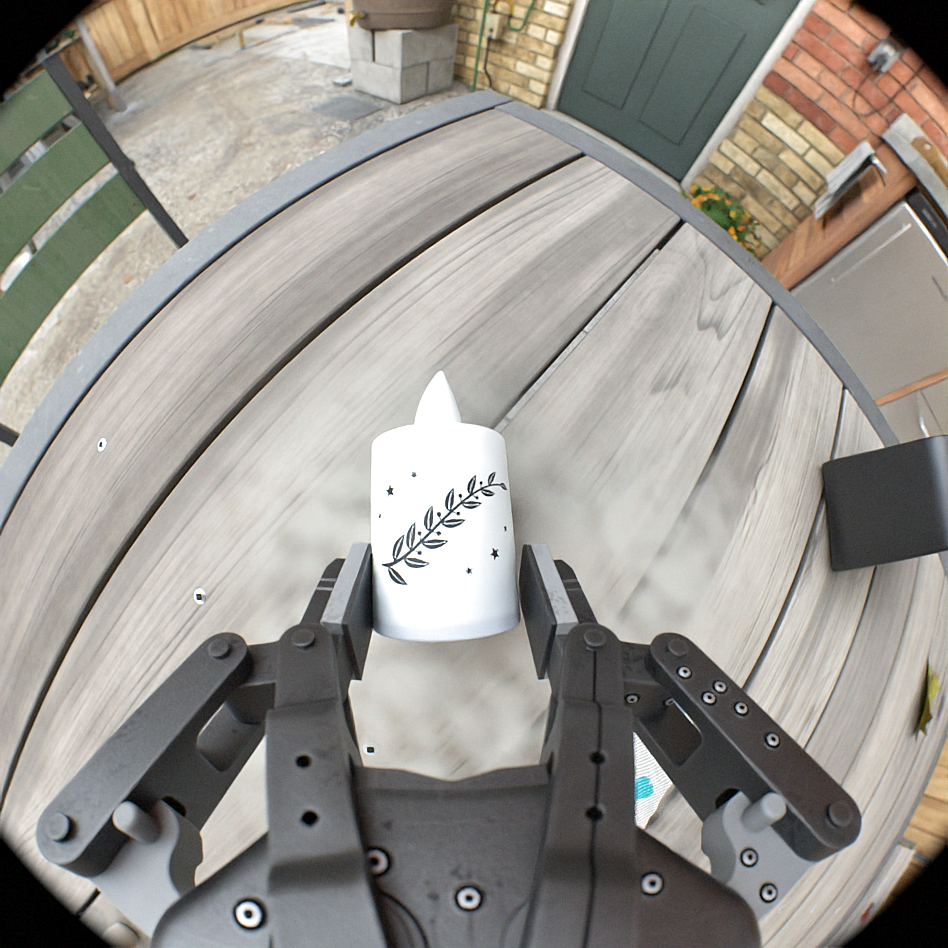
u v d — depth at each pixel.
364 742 0.113
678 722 0.066
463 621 0.087
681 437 0.160
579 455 0.151
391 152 0.185
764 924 0.089
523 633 0.131
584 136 0.218
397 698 0.120
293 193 0.168
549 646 0.081
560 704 0.057
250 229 0.160
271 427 0.137
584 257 0.179
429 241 0.171
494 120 0.209
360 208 0.169
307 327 0.149
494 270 0.169
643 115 1.159
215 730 0.057
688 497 0.154
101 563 0.111
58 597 0.102
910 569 0.172
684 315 0.180
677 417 0.162
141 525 0.122
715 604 0.144
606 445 0.153
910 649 0.155
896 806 0.118
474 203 0.179
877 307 0.659
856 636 0.151
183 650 0.111
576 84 1.201
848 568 0.137
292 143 1.143
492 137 0.201
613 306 0.173
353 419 0.142
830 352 0.202
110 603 0.108
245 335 0.144
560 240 0.180
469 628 0.086
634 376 0.164
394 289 0.159
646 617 0.139
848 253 0.633
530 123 0.215
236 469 0.131
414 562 0.090
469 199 0.180
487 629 0.088
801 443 0.174
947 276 0.409
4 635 0.086
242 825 0.093
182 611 0.115
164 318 0.141
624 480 0.151
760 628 0.144
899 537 0.108
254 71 1.353
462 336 0.157
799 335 0.198
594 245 0.183
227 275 0.150
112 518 0.117
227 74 1.342
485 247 0.172
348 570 0.092
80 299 0.858
